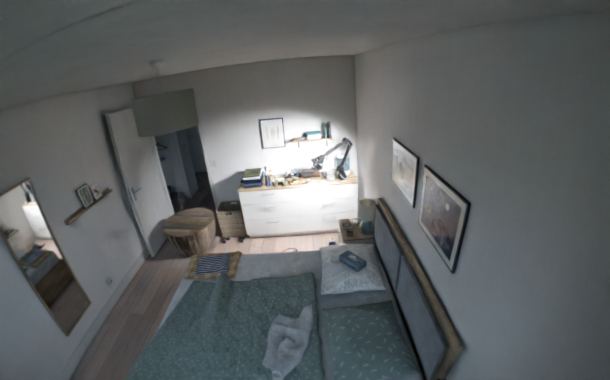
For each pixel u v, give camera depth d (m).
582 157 0.520
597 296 0.446
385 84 2.267
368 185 3.369
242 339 1.772
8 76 0.583
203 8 0.555
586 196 0.512
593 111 0.464
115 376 1.843
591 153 0.488
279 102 3.673
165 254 3.679
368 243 2.930
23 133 1.677
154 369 1.509
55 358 1.629
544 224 0.679
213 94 3.598
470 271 1.134
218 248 3.791
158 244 3.765
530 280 0.730
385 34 1.321
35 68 0.646
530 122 0.715
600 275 0.447
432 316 1.373
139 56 1.121
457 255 1.240
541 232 0.692
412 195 1.839
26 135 1.713
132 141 3.294
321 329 1.886
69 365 1.755
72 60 0.750
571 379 0.460
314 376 1.458
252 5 0.598
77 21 0.395
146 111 1.398
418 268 1.703
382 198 2.735
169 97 1.415
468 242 1.157
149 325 2.470
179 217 3.771
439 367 1.272
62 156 2.182
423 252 1.719
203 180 6.357
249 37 1.153
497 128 0.896
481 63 0.928
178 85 3.524
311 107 3.710
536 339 0.656
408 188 1.911
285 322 1.864
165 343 1.731
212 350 1.698
